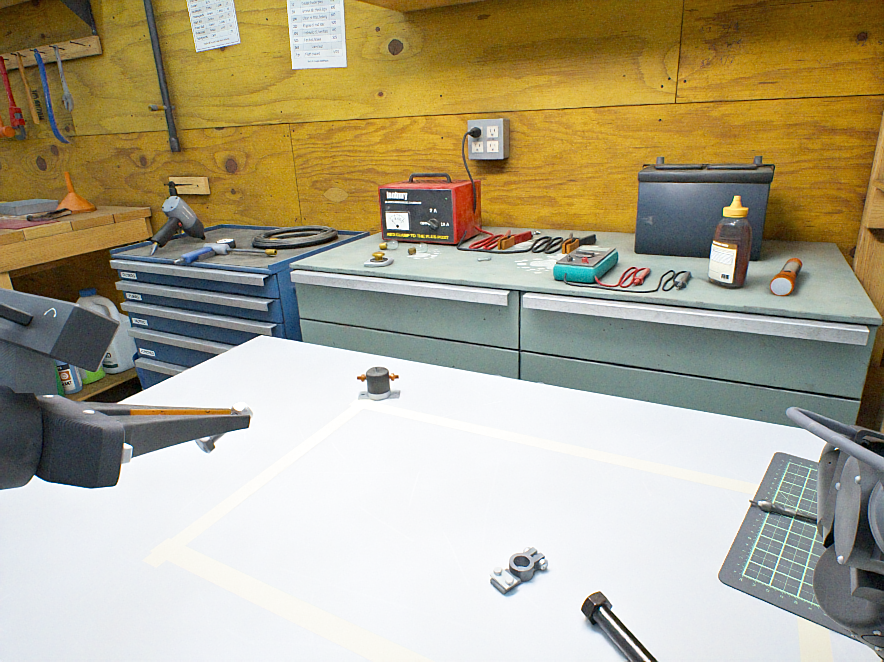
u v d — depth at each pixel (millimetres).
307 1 1713
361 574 621
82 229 2124
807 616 538
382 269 1251
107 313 2547
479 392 1021
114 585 621
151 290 1696
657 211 1226
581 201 1536
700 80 1316
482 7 1487
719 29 1266
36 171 2661
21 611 590
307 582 614
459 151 1651
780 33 1218
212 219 2216
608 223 1523
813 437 831
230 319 1589
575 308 1032
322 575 622
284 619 568
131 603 596
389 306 1259
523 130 1545
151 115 2183
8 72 2515
